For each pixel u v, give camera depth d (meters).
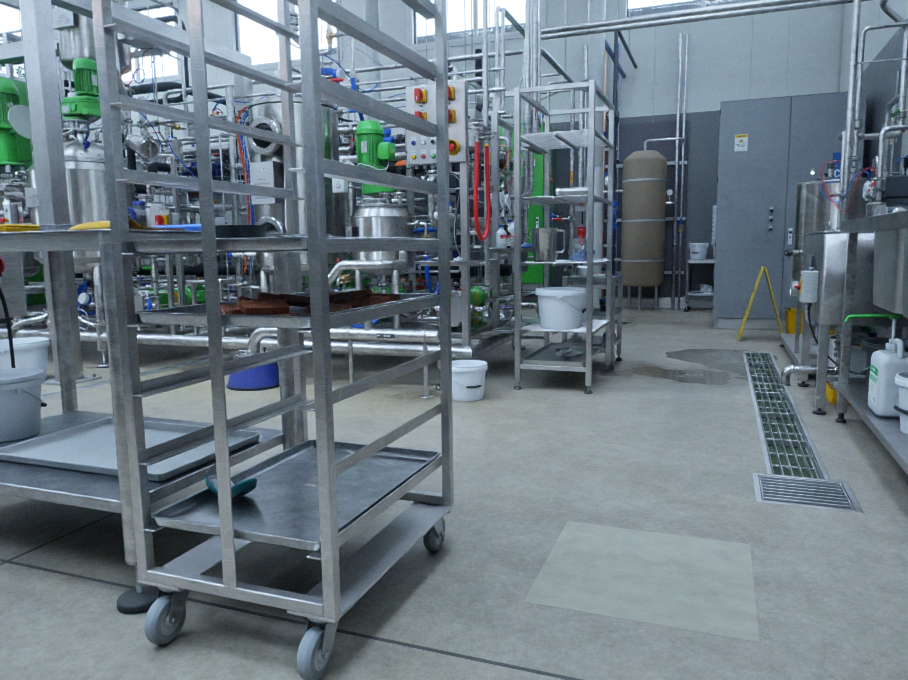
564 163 9.109
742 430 3.032
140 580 1.445
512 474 2.491
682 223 8.667
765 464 2.565
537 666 1.353
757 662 1.356
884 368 2.479
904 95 4.571
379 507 1.485
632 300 8.988
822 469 2.498
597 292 6.942
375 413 3.436
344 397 1.328
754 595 1.613
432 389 3.996
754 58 8.170
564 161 9.106
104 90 1.307
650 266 8.352
